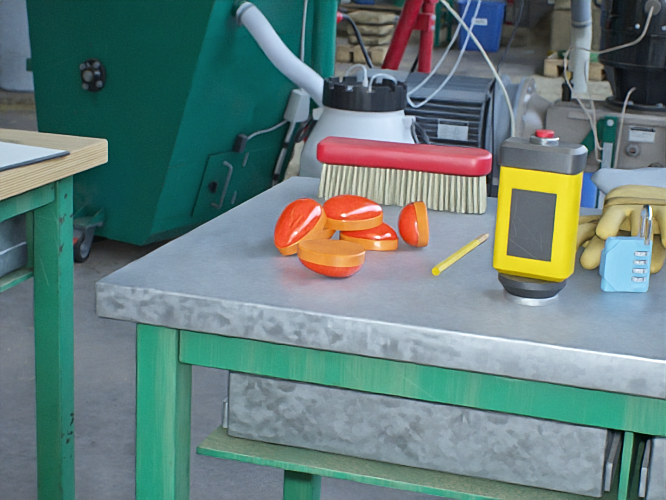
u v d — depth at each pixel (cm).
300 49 444.0
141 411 116.3
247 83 428.2
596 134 409.1
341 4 1474.1
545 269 110.5
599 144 411.0
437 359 104.5
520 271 111.5
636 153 406.8
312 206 123.7
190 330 110.9
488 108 423.1
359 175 147.0
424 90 428.8
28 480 269.6
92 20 422.1
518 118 415.8
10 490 264.5
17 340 355.0
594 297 114.6
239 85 425.0
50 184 162.7
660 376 99.3
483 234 132.6
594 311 110.4
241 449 121.0
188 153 420.6
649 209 113.4
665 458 111.1
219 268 118.1
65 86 434.7
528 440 114.4
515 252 111.2
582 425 112.6
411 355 105.1
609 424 104.1
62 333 169.4
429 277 118.5
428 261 124.0
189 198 434.0
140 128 418.9
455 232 136.0
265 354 111.8
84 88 426.7
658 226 126.6
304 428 120.8
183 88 405.4
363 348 106.2
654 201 129.1
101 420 302.9
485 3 1226.6
